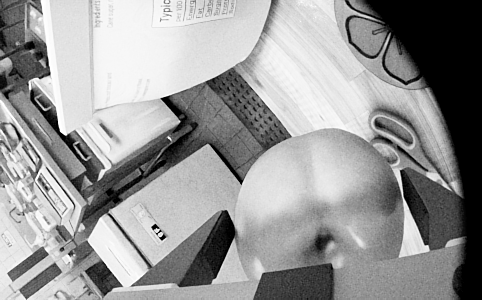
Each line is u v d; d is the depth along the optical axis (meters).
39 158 1.502
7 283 3.563
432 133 0.175
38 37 1.991
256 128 1.410
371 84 0.215
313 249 0.092
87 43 0.204
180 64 0.243
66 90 0.234
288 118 0.351
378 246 0.075
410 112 0.189
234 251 1.620
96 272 3.849
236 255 1.618
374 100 0.224
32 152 1.480
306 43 0.250
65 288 3.721
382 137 0.243
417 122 0.187
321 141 0.086
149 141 1.650
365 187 0.071
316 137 0.090
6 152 1.731
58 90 0.229
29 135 1.448
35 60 2.204
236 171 1.754
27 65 3.139
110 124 1.584
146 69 0.239
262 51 0.309
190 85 0.294
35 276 1.940
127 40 0.208
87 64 0.224
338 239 0.085
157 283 0.102
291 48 0.272
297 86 0.305
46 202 1.619
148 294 0.071
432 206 0.050
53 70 0.209
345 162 0.076
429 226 0.052
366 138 0.264
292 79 0.304
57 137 1.506
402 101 0.191
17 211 3.681
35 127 1.489
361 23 0.164
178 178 1.625
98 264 3.875
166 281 0.100
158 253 1.516
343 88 0.251
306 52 0.259
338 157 0.078
